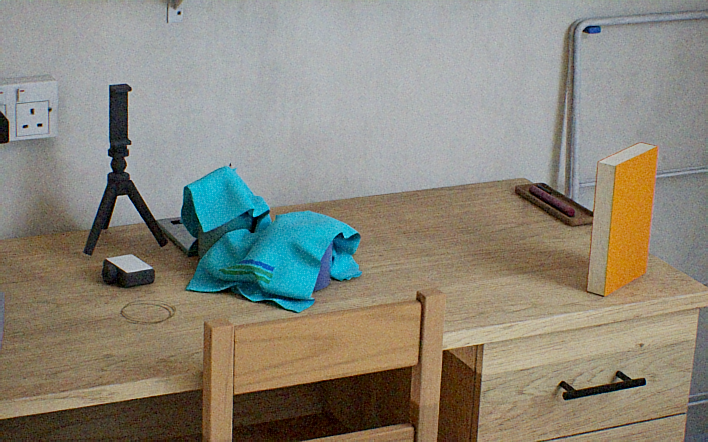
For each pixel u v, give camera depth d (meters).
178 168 2.911
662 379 2.752
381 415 2.909
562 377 2.666
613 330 2.679
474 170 3.154
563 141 3.216
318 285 2.648
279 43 2.918
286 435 2.875
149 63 2.832
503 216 2.989
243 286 2.650
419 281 2.709
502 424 2.645
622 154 2.668
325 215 2.675
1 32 2.712
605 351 2.685
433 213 2.989
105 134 2.838
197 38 2.854
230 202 2.658
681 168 3.310
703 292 2.714
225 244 2.665
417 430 2.512
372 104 3.026
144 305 2.580
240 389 2.373
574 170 3.180
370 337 2.434
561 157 3.225
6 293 2.599
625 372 2.715
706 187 3.390
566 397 2.624
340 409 3.050
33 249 2.765
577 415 2.701
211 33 2.861
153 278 2.654
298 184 3.014
